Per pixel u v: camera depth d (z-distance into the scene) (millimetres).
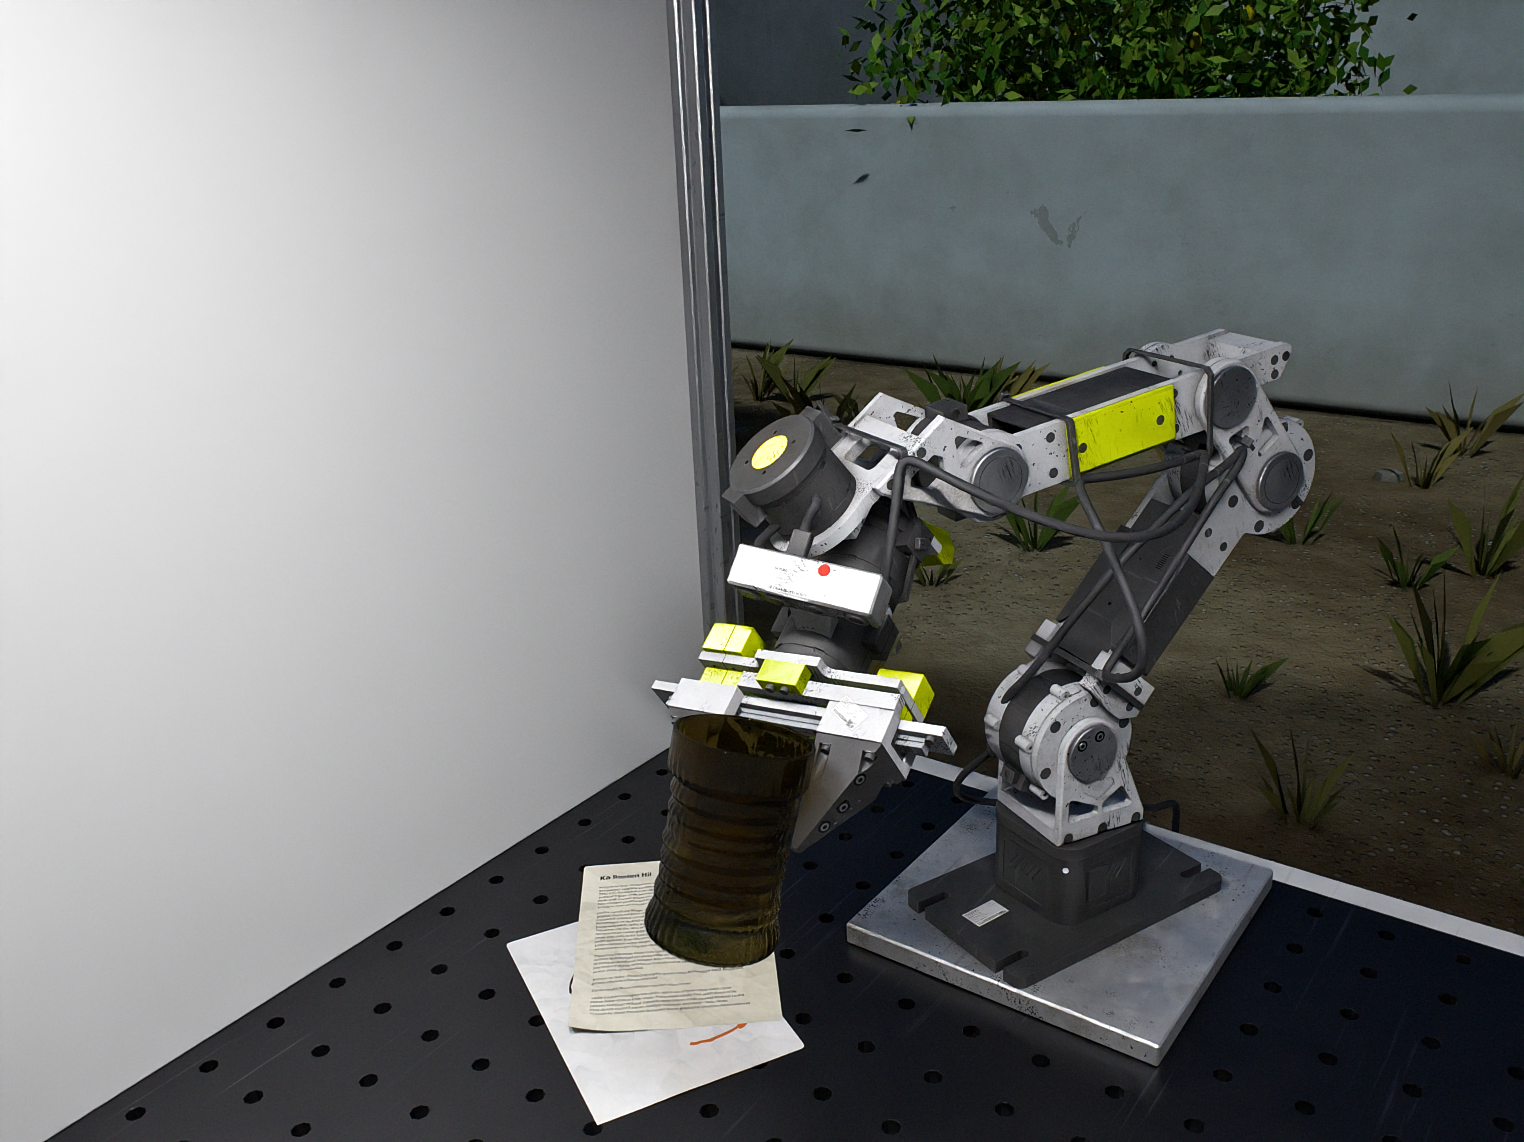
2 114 710
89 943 840
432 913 1053
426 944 1016
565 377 1087
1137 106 5543
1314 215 5262
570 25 1021
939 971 952
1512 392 5051
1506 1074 848
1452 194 4961
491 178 986
